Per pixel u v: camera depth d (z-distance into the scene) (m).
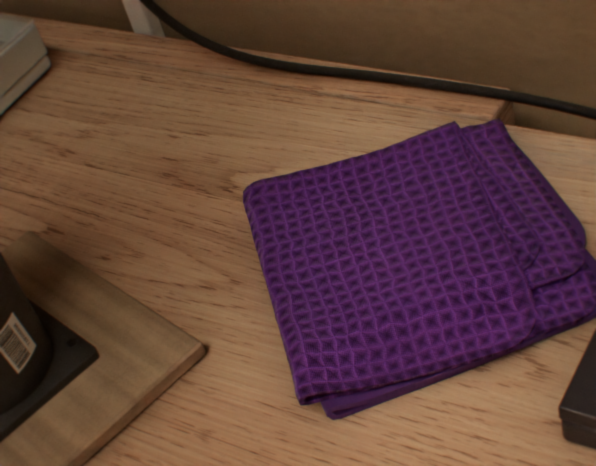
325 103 0.650
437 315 0.489
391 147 0.571
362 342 0.485
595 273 0.506
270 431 0.485
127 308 0.547
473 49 0.645
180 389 0.514
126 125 0.678
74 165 0.660
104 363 0.523
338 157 0.612
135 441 0.497
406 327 0.487
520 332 0.481
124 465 0.489
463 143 0.563
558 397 0.465
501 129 0.575
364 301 0.500
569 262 0.502
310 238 0.537
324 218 0.546
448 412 0.471
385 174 0.560
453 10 0.632
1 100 0.711
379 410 0.480
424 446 0.462
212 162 0.633
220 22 0.738
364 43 0.685
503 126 0.576
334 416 0.479
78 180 0.648
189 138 0.654
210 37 0.754
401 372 0.478
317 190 0.560
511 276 0.494
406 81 0.641
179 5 0.747
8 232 0.627
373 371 0.479
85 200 0.633
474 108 0.617
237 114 0.661
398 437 0.468
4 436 0.501
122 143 0.666
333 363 0.480
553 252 0.506
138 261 0.585
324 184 0.562
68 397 0.512
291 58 0.692
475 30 0.634
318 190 0.560
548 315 0.487
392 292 0.500
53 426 0.501
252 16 0.719
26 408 0.506
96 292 0.560
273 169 0.616
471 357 0.477
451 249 0.512
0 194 0.655
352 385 0.475
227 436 0.488
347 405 0.476
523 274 0.493
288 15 0.702
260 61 0.681
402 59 0.679
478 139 0.572
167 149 0.651
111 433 0.497
